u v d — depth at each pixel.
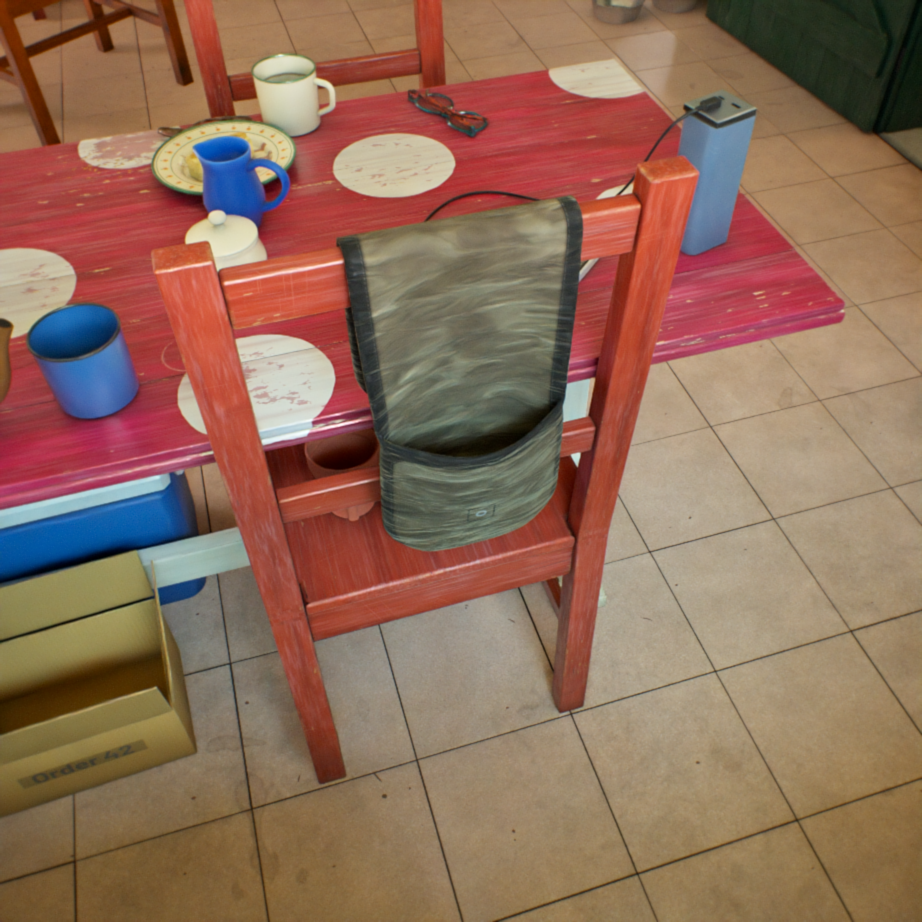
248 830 1.365
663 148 1.250
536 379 0.872
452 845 1.347
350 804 1.390
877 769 1.416
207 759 1.441
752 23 3.062
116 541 1.473
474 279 0.758
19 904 1.299
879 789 1.395
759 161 2.636
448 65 3.078
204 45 1.518
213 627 1.604
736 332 1.000
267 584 1.029
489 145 1.262
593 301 1.026
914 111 2.700
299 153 1.254
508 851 1.340
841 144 2.695
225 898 1.301
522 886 1.307
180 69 2.958
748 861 1.326
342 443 1.185
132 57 3.151
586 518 1.128
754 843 1.343
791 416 1.937
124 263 1.086
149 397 0.929
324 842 1.352
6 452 0.880
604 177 1.202
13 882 1.319
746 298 1.026
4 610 1.379
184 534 1.533
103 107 2.908
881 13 2.541
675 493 1.797
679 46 3.155
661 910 1.283
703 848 1.339
